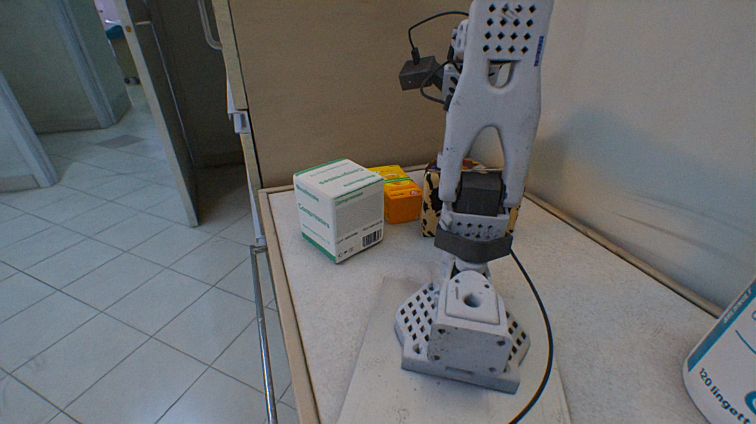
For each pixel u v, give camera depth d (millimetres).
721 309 322
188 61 2218
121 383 1103
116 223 1910
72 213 1992
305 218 386
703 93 311
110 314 1348
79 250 1695
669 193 352
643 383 261
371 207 372
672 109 336
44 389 1081
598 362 276
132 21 1369
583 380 262
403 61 517
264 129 490
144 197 2174
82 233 1821
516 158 239
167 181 2378
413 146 602
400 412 230
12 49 2853
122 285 1489
